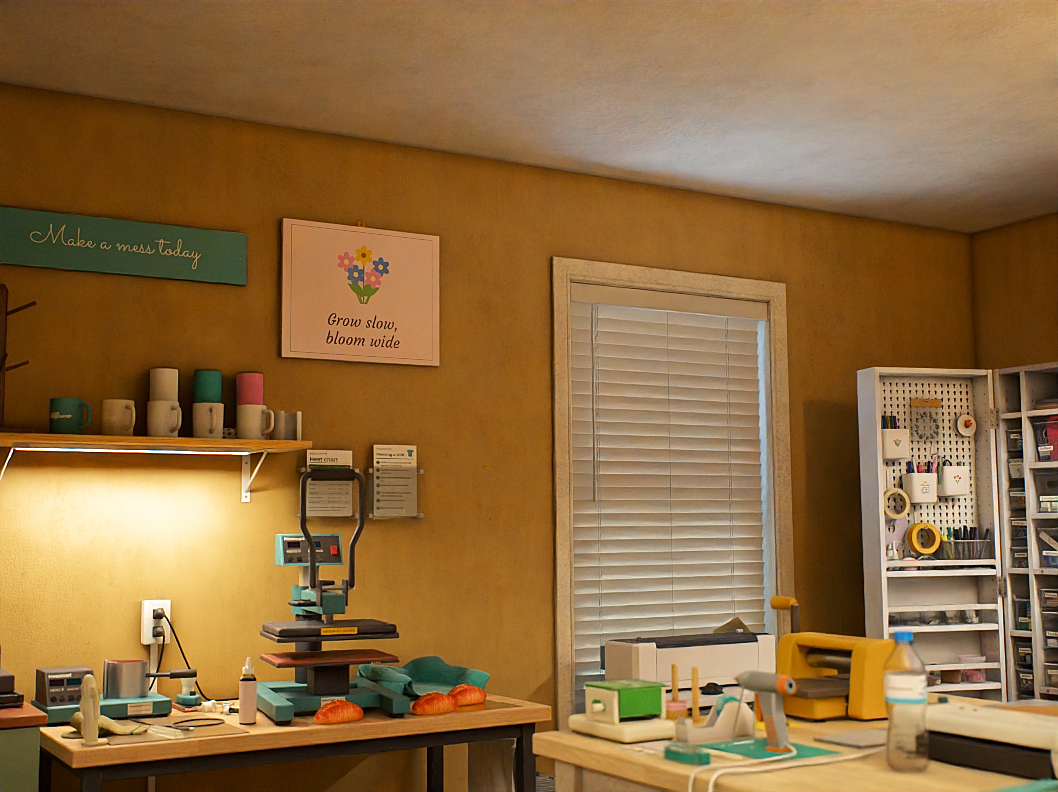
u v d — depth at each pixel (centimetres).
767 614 468.7
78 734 294.4
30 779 288.8
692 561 453.5
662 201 454.7
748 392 472.3
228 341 369.5
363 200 395.3
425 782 388.6
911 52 328.4
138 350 356.2
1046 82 351.8
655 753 209.4
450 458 402.7
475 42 318.8
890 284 509.3
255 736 298.3
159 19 302.6
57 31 309.3
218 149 373.1
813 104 368.4
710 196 466.1
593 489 429.6
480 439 408.8
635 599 439.4
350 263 389.1
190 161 368.5
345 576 381.4
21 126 345.6
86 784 281.4
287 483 374.8
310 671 330.4
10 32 309.6
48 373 343.5
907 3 297.4
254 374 363.1
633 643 401.0
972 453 458.5
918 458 454.6
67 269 347.2
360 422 388.2
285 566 372.2
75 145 352.4
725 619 458.3
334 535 359.3
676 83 349.8
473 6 296.8
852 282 498.8
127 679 326.9
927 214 501.0
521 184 425.2
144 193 360.9
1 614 332.3
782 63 335.3
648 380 450.5
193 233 365.3
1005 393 452.5
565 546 419.8
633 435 443.9
